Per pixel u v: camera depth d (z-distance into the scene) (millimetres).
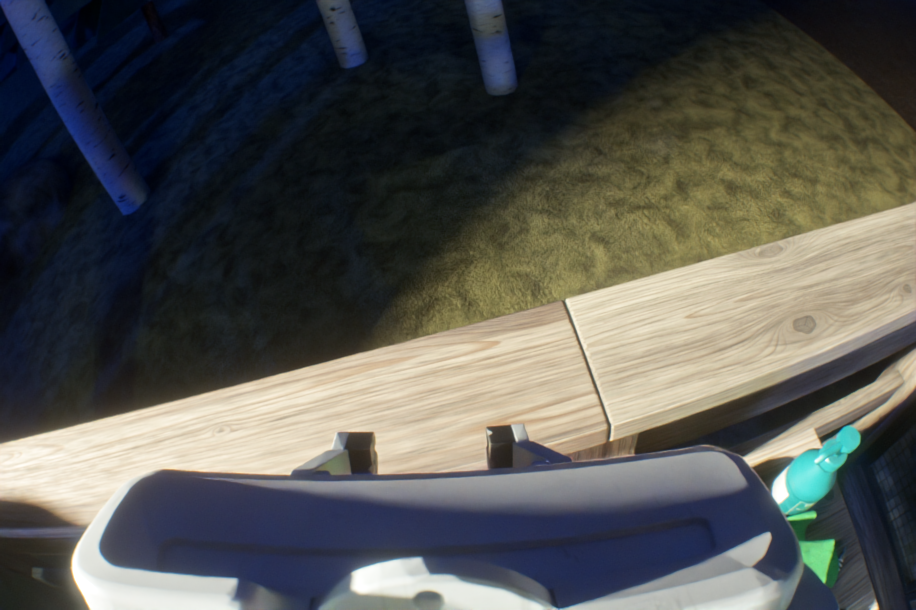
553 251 1844
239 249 2143
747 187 1881
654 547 123
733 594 99
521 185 2064
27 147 3972
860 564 431
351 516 137
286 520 133
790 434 843
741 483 140
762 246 510
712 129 2110
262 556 121
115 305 2112
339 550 124
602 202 1944
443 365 494
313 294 1915
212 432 489
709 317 474
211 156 2662
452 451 443
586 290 1728
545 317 505
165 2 5896
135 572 93
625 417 434
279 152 2521
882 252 476
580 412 444
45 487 474
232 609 88
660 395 439
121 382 1837
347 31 2770
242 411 499
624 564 118
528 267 1821
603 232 1859
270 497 143
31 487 476
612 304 501
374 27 3261
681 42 2593
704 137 2084
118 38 5434
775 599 98
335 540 127
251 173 2464
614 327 486
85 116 2045
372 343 1746
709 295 488
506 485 151
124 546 109
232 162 2569
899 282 450
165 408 516
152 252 2273
